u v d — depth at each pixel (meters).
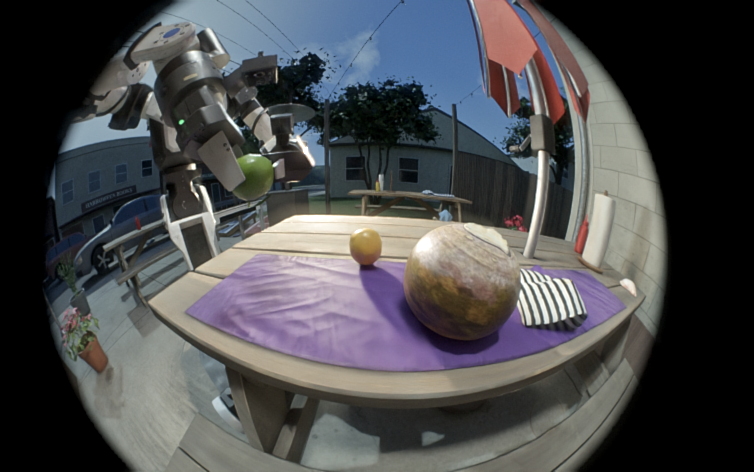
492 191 3.458
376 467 0.334
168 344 0.710
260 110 0.458
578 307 0.103
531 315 0.159
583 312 0.093
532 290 0.192
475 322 0.127
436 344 0.165
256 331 0.180
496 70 0.263
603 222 0.184
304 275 0.307
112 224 1.349
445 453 0.339
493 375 0.114
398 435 0.472
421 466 0.308
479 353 0.142
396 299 0.245
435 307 0.148
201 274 0.310
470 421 0.452
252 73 0.105
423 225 0.656
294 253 0.403
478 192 3.554
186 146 0.088
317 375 0.138
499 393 0.110
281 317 0.207
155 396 0.325
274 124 0.261
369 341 0.176
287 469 0.155
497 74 0.272
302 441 0.296
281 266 0.338
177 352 0.687
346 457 0.383
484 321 0.124
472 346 0.153
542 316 0.146
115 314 0.634
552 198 2.977
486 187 3.455
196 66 0.057
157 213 2.731
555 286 0.159
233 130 0.130
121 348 0.408
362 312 0.221
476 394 0.109
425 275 0.159
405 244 0.457
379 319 0.208
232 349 0.150
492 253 0.129
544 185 0.283
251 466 0.136
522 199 3.309
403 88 3.019
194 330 0.160
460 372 0.129
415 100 3.633
